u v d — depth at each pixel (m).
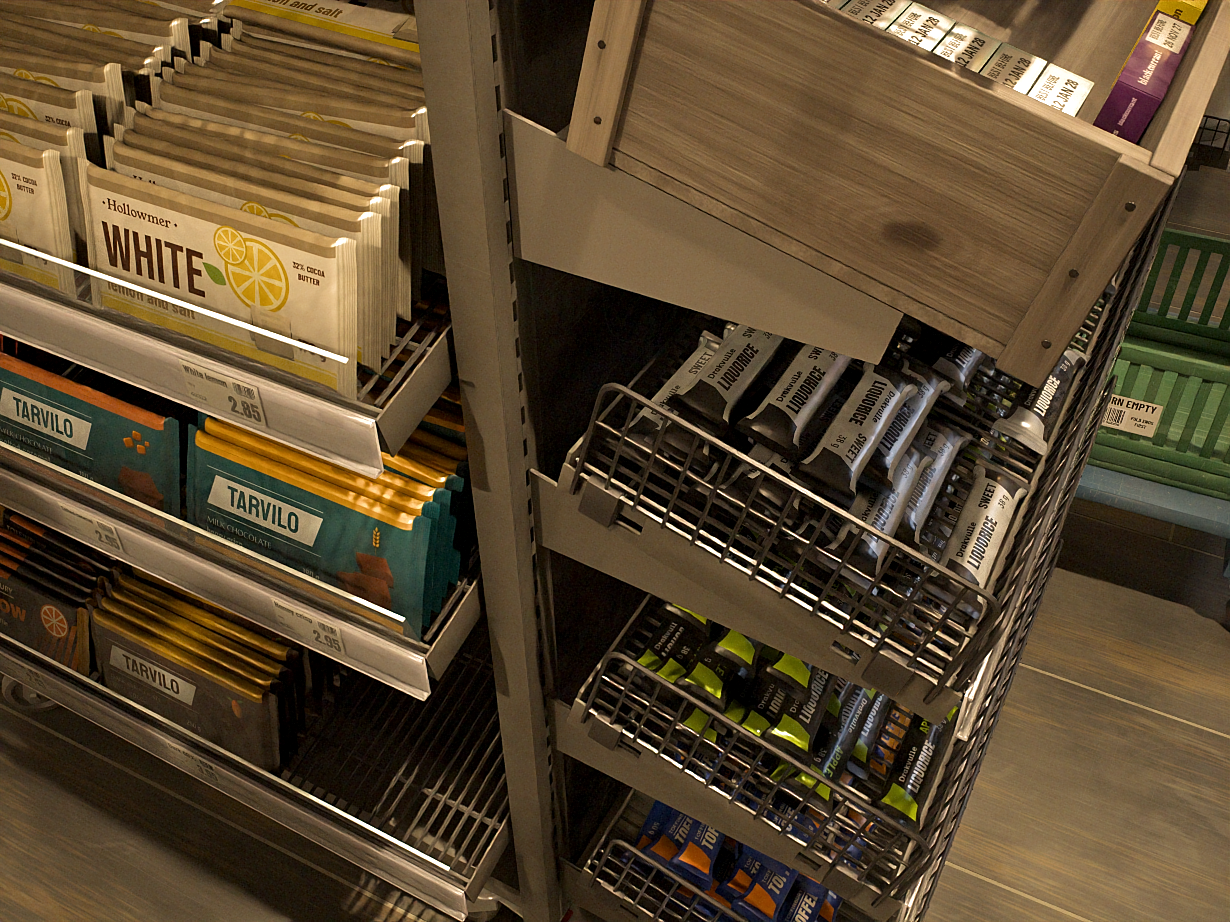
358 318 0.654
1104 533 1.620
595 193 0.594
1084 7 0.809
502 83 0.586
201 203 0.652
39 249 0.730
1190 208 2.304
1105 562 1.578
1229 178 2.396
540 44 0.613
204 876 1.239
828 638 0.688
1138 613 1.509
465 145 0.588
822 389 0.717
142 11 0.785
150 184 0.668
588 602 0.923
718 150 0.543
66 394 0.874
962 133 0.483
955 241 0.512
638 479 0.723
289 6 0.727
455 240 0.630
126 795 1.314
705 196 0.561
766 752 0.822
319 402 0.654
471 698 1.413
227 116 0.698
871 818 0.759
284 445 0.814
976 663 0.645
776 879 0.972
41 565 1.143
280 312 0.654
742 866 0.993
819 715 0.825
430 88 0.578
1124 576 1.558
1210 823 1.279
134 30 0.766
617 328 0.811
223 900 1.218
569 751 0.927
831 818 0.781
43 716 1.397
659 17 0.518
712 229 0.572
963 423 0.828
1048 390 0.844
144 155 0.684
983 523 0.739
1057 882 1.228
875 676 0.677
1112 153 0.459
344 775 1.179
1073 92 0.566
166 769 1.340
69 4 0.800
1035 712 1.392
